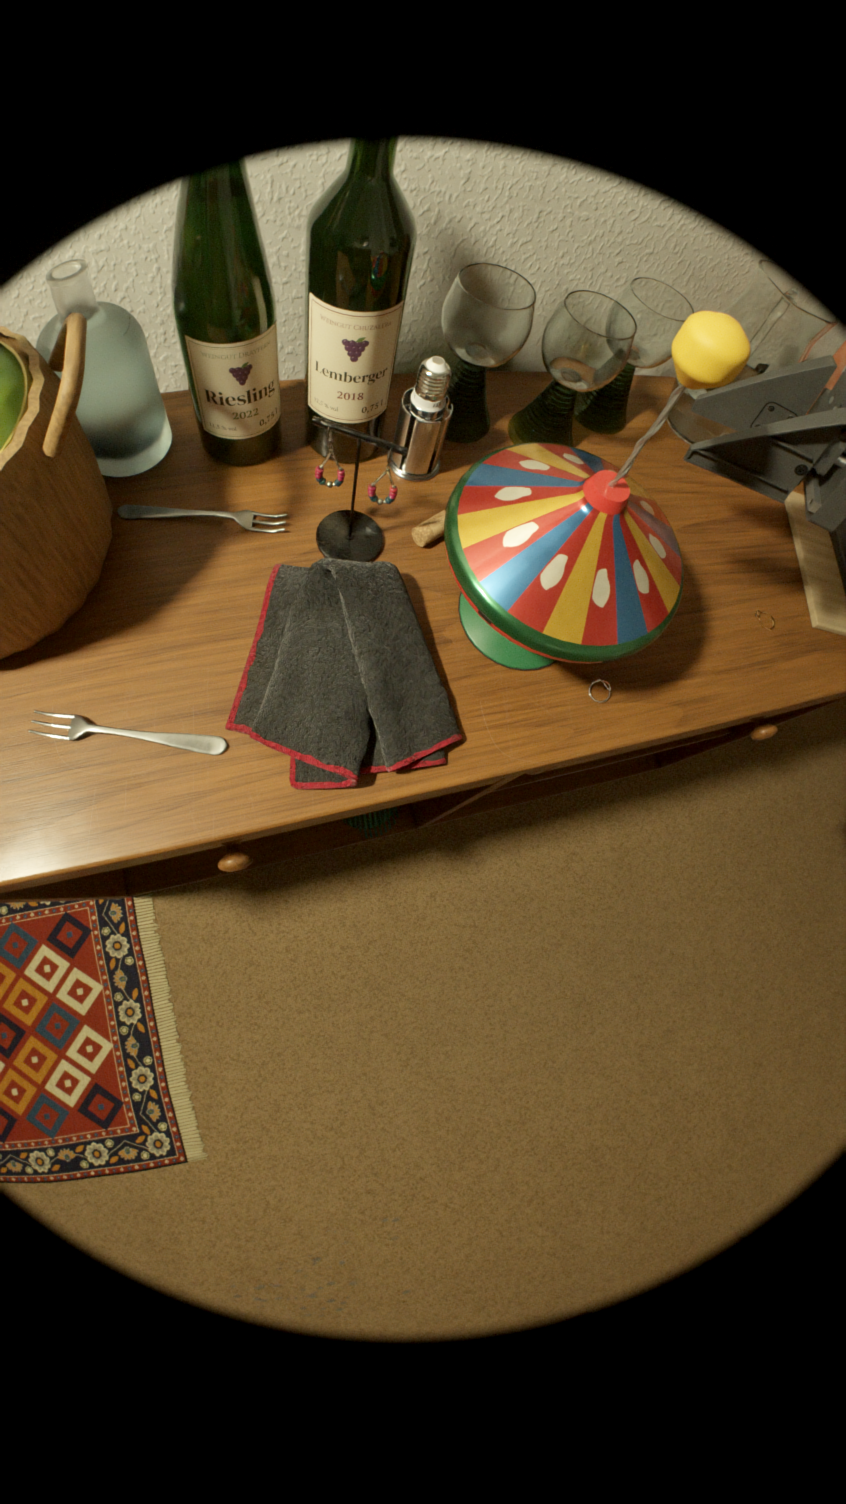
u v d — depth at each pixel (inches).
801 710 31.24
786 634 19.93
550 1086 39.99
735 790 49.93
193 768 14.96
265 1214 34.35
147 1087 35.48
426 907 42.43
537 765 16.69
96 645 15.48
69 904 38.05
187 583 16.48
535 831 45.60
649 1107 40.57
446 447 19.65
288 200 13.49
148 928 38.60
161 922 39.01
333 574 15.22
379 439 13.45
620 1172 38.75
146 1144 34.32
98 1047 35.67
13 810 13.83
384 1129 37.37
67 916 37.80
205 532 17.07
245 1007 38.32
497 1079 39.59
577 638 12.93
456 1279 34.69
